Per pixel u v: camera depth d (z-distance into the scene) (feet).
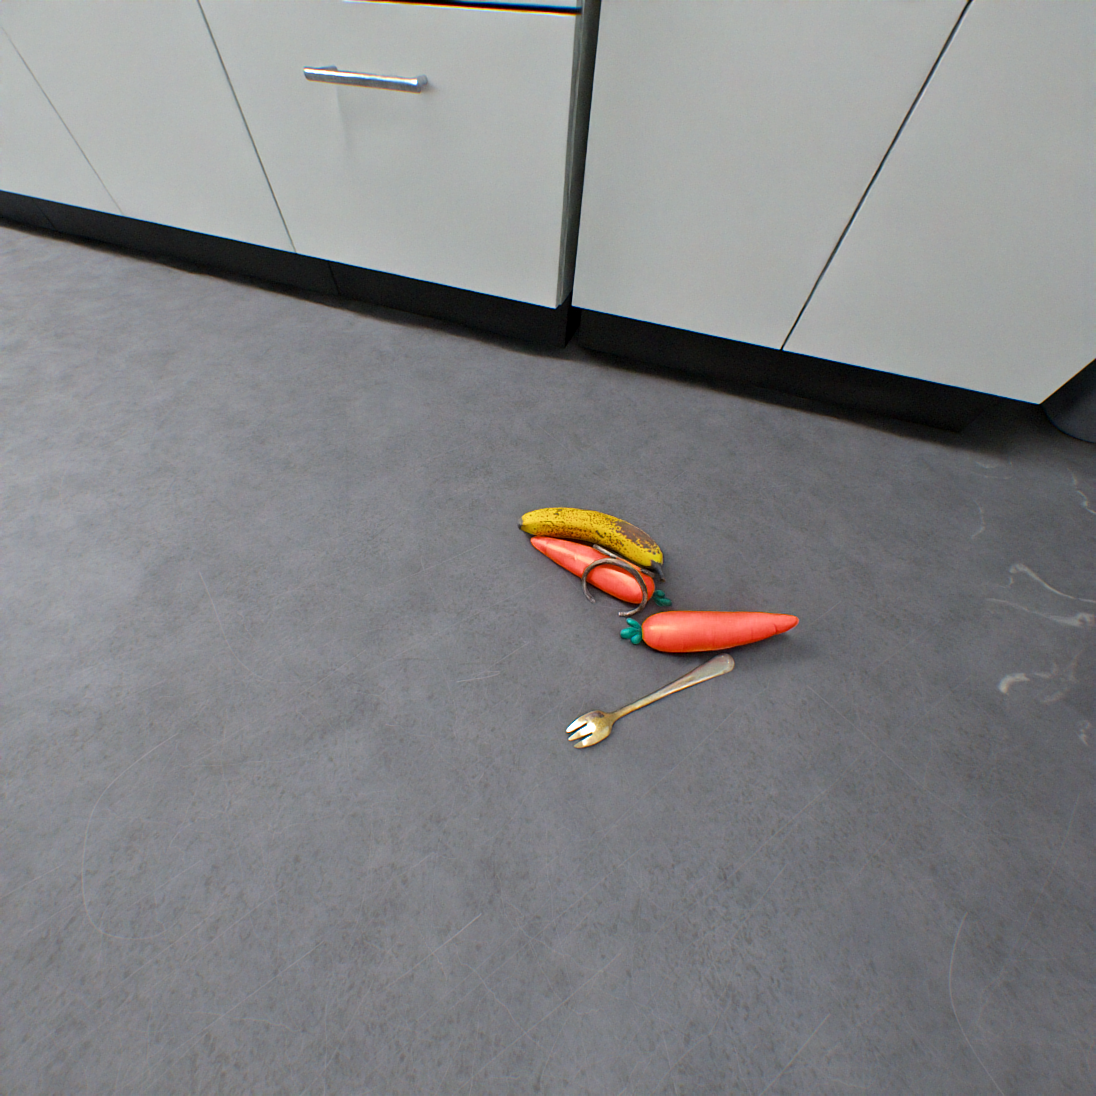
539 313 2.407
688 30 1.337
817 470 1.965
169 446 1.962
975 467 2.001
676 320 2.013
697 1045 0.917
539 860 1.098
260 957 0.981
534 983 0.967
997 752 1.274
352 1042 0.908
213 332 2.541
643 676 1.385
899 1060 0.911
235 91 1.899
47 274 2.927
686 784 1.206
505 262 2.037
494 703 1.324
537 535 1.642
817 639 1.474
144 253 3.156
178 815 1.137
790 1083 0.889
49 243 3.221
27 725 1.258
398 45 1.573
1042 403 2.282
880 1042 0.926
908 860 1.115
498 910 1.039
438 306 2.614
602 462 1.964
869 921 1.042
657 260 1.852
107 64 2.015
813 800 1.190
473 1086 0.877
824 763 1.246
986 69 1.195
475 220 1.942
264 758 1.221
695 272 1.834
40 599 1.497
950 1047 0.924
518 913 1.036
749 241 1.684
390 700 1.323
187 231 2.889
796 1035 0.929
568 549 1.552
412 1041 0.911
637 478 1.909
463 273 2.157
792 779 1.220
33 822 1.121
